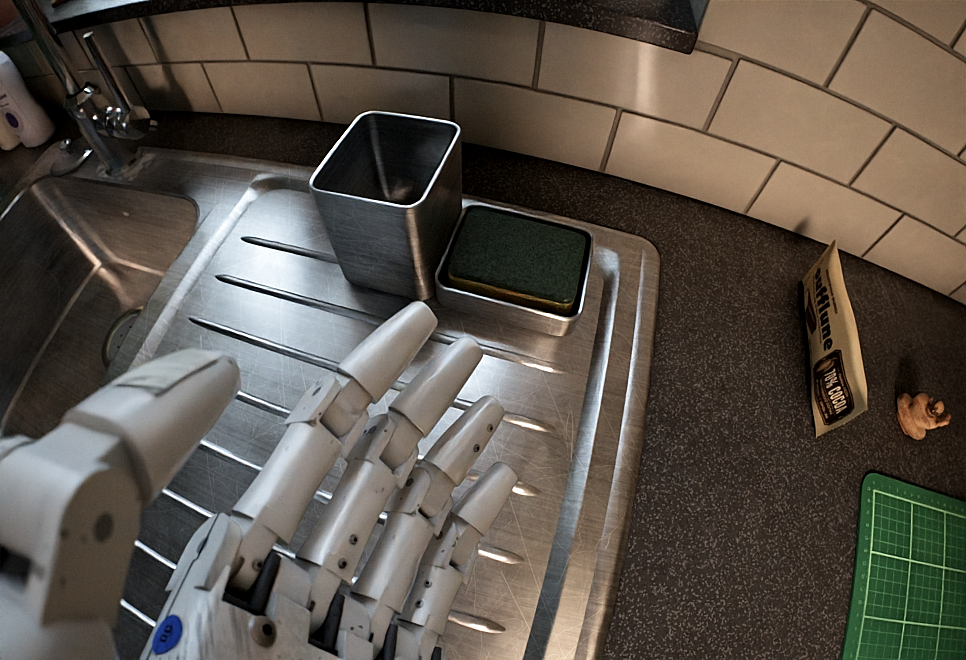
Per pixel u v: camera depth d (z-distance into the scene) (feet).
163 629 0.176
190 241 1.172
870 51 0.708
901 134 0.830
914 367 1.033
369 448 0.358
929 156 0.832
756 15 0.769
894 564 0.750
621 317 1.078
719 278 1.161
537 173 1.337
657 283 1.130
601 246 1.189
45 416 1.446
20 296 1.442
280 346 1.025
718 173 1.191
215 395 0.174
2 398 1.394
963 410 0.957
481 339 1.061
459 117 1.305
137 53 1.277
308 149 1.384
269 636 0.202
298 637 0.224
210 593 0.200
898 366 1.034
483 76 1.154
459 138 0.917
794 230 1.256
